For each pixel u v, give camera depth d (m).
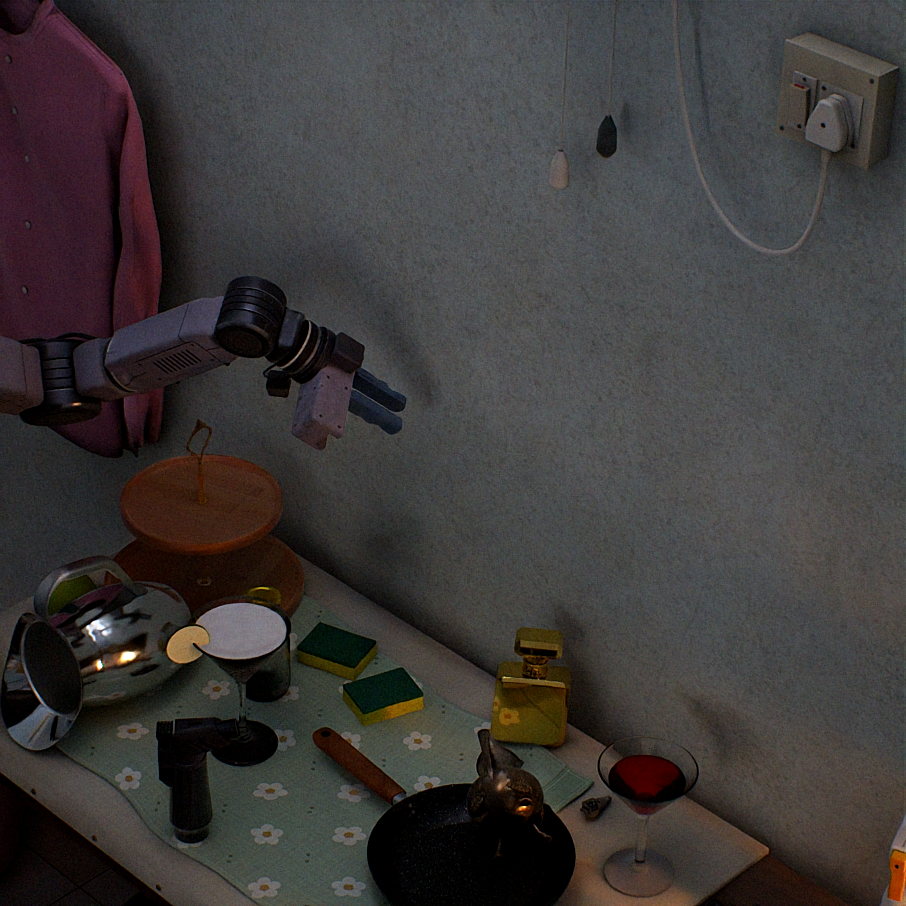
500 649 3.057
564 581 2.919
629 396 2.717
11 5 3.190
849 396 2.490
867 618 2.592
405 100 2.789
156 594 2.972
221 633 2.847
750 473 2.631
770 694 2.743
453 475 2.990
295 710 2.997
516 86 2.655
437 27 2.706
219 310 2.833
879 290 2.409
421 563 3.103
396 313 2.947
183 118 3.095
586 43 2.558
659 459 2.723
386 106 2.816
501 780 2.748
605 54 2.545
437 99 2.751
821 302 2.468
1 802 3.797
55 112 3.160
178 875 2.764
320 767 2.912
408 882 2.742
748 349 2.563
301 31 2.870
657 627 2.833
